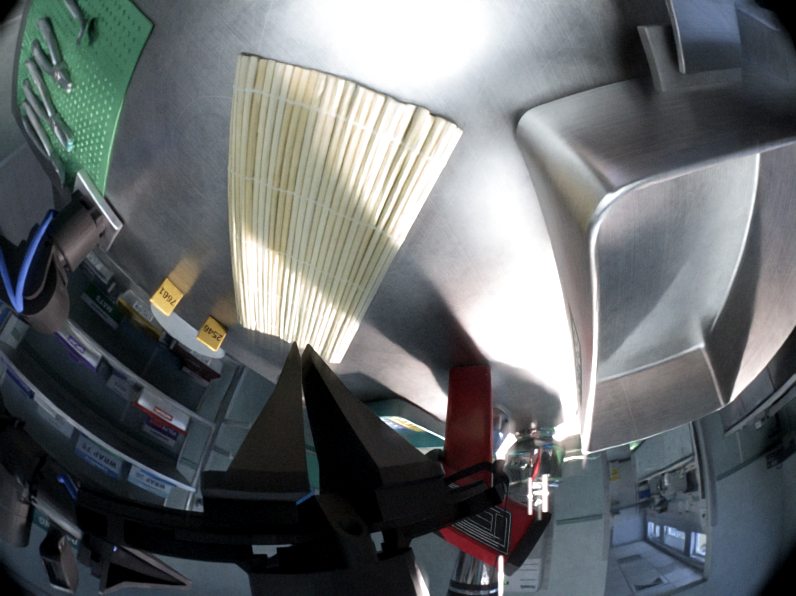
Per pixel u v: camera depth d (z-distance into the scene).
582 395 0.151
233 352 0.348
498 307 0.195
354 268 0.178
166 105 0.105
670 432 2.156
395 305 0.212
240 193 0.141
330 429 0.099
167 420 0.956
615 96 0.062
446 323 0.218
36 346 0.574
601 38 0.059
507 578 1.177
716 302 0.134
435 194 0.139
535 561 1.173
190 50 0.081
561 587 1.008
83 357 0.678
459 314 0.208
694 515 1.364
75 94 0.074
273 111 0.104
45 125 0.082
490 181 0.128
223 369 1.448
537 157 0.079
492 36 0.075
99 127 0.104
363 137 0.111
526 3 0.059
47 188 0.942
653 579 1.103
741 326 0.103
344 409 0.095
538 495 0.334
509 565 0.119
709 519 0.552
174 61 0.084
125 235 0.201
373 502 0.071
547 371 0.253
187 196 0.159
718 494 0.606
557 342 0.215
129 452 0.737
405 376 0.300
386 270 0.174
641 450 3.583
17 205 0.608
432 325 0.223
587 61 0.070
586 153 0.053
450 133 0.104
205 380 1.392
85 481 0.539
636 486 4.444
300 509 0.078
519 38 0.073
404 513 0.069
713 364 0.152
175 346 1.130
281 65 0.085
